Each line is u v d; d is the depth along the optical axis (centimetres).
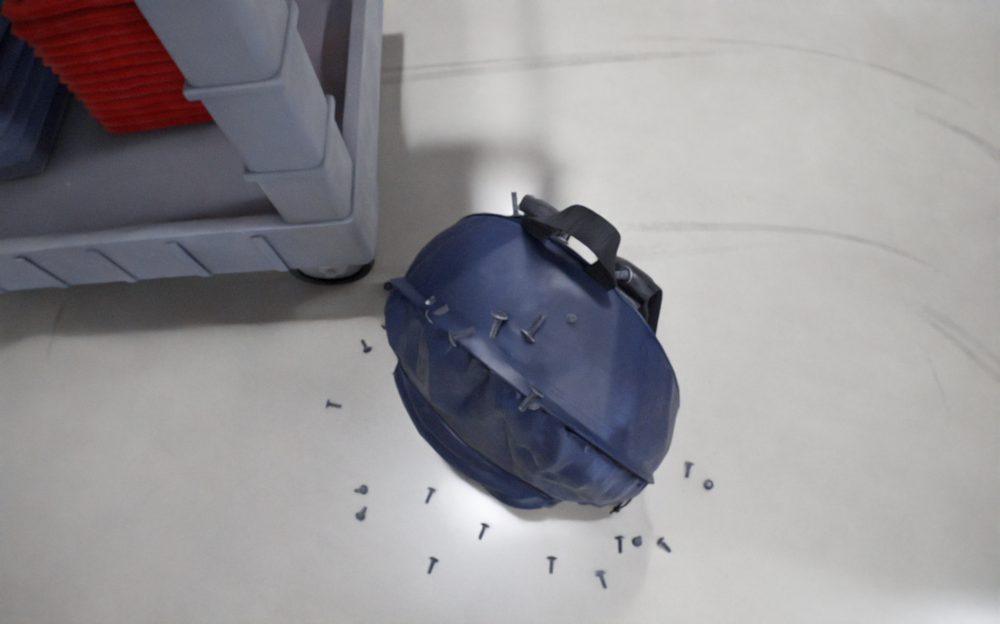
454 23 104.6
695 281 86.5
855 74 100.3
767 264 87.3
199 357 83.3
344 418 80.1
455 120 97.0
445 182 92.9
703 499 75.9
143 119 67.4
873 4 106.9
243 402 81.0
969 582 71.1
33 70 65.1
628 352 45.1
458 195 92.0
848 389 80.6
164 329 84.9
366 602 72.1
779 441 78.3
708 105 97.6
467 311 46.4
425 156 94.6
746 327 83.9
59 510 75.8
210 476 77.5
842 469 76.8
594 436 46.0
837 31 104.0
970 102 98.6
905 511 74.7
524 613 71.5
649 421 48.4
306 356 83.2
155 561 73.6
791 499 75.6
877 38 103.6
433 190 92.4
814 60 101.4
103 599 71.8
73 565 73.3
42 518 75.4
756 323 84.1
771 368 81.8
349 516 75.7
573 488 50.6
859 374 81.3
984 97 99.1
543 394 44.8
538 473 49.4
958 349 82.4
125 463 78.1
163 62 60.1
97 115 66.1
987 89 99.8
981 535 73.1
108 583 72.6
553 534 74.7
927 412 79.2
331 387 81.6
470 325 46.2
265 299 86.3
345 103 64.4
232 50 37.3
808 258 87.6
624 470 48.9
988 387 80.3
